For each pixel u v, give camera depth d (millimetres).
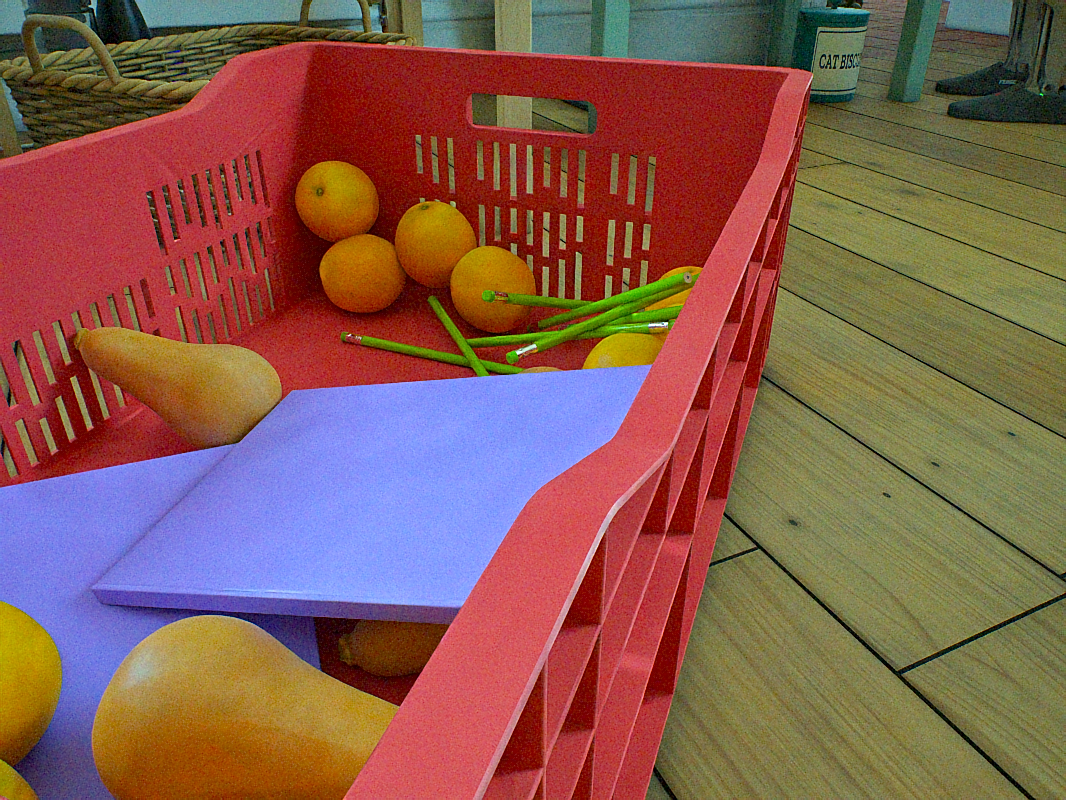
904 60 1508
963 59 1993
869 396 601
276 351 628
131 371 475
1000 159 1182
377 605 313
